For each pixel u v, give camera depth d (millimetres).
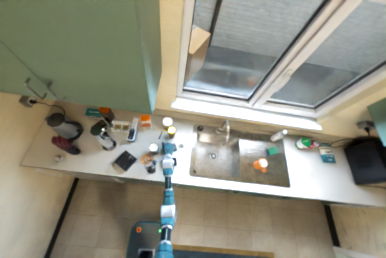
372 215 1754
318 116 1439
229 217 2085
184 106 1335
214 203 2132
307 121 1441
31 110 1256
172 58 952
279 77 1049
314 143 1511
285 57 945
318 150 1613
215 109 1363
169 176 1129
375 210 1735
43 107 1363
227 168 1575
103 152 1329
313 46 840
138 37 494
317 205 2302
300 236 2103
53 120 1157
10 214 1205
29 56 605
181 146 1400
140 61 577
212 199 2149
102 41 518
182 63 1047
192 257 1855
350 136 1602
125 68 614
